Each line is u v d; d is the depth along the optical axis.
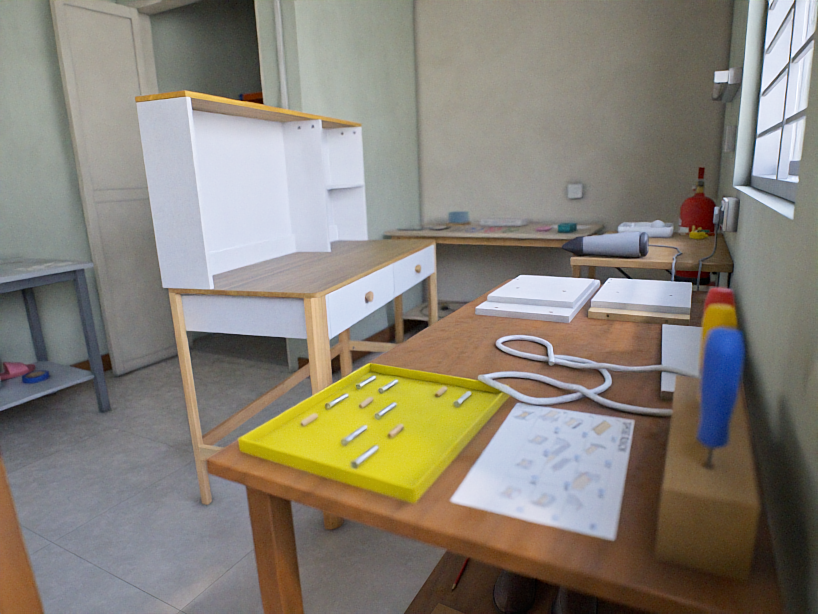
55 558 1.557
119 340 3.055
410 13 3.432
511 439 0.668
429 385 0.843
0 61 2.540
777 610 0.390
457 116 3.504
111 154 2.913
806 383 0.497
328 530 1.656
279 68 2.579
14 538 0.485
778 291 0.700
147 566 1.517
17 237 2.686
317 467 0.602
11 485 1.955
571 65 3.108
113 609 1.361
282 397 2.693
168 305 3.320
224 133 1.867
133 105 2.996
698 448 0.493
